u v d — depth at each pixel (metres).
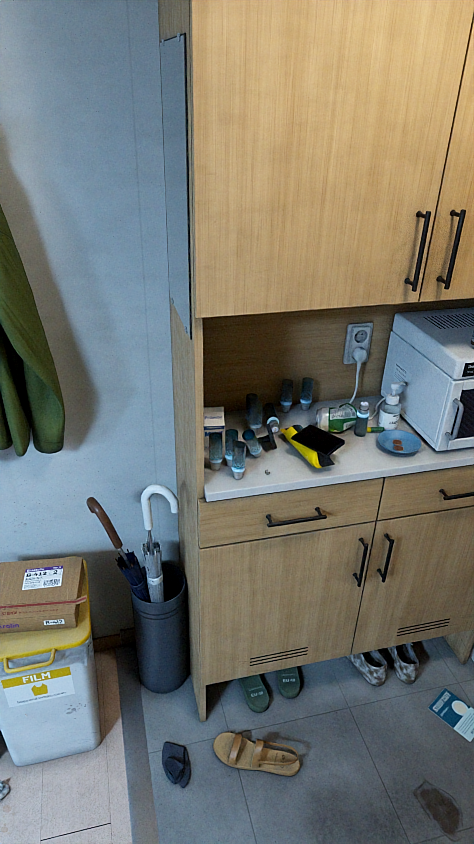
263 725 1.809
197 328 1.136
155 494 1.745
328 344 1.607
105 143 1.236
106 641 2.007
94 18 1.123
